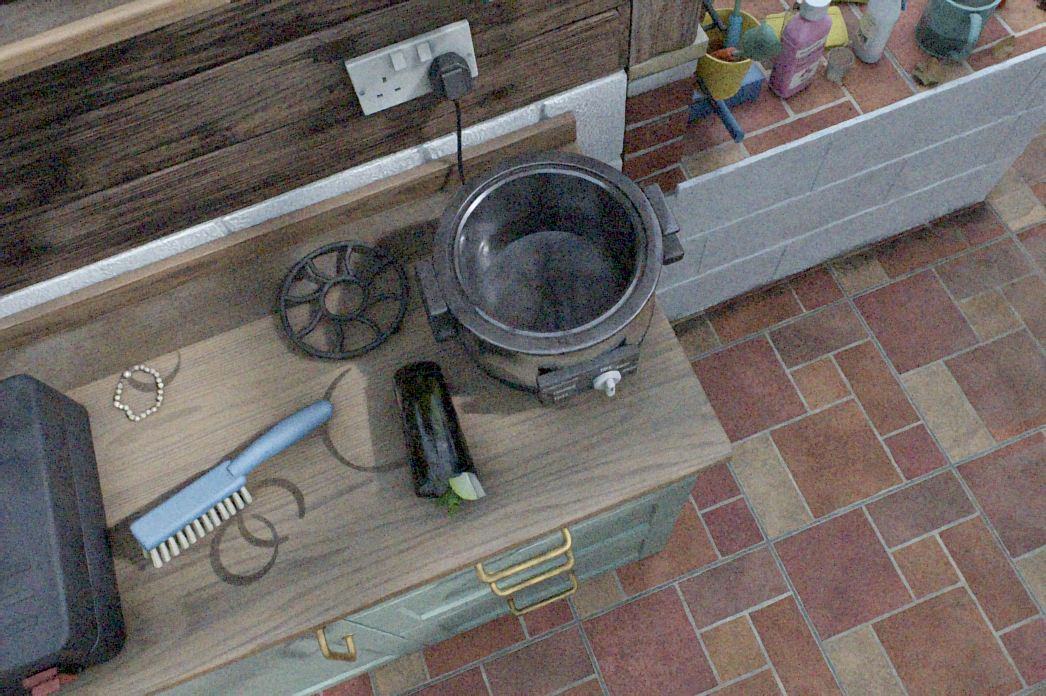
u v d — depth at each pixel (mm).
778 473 1864
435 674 1751
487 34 968
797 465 1868
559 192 1013
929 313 1988
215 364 1082
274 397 1057
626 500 983
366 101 974
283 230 1108
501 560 1150
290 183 1067
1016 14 1549
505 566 1250
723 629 1744
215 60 858
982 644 1696
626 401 1020
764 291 2041
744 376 1960
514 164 980
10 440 932
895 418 1894
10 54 559
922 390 1915
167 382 1077
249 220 1100
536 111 1129
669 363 1035
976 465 1838
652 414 1011
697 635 1744
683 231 1630
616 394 1024
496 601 1537
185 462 1032
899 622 1724
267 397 1058
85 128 873
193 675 935
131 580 979
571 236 1077
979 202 2096
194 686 1164
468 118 1085
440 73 948
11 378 963
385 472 1007
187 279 1123
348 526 985
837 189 1727
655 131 1270
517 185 991
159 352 1095
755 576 1781
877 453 1865
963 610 1724
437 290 921
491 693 1730
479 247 1037
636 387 1026
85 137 883
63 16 567
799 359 1967
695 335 2011
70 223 984
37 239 987
